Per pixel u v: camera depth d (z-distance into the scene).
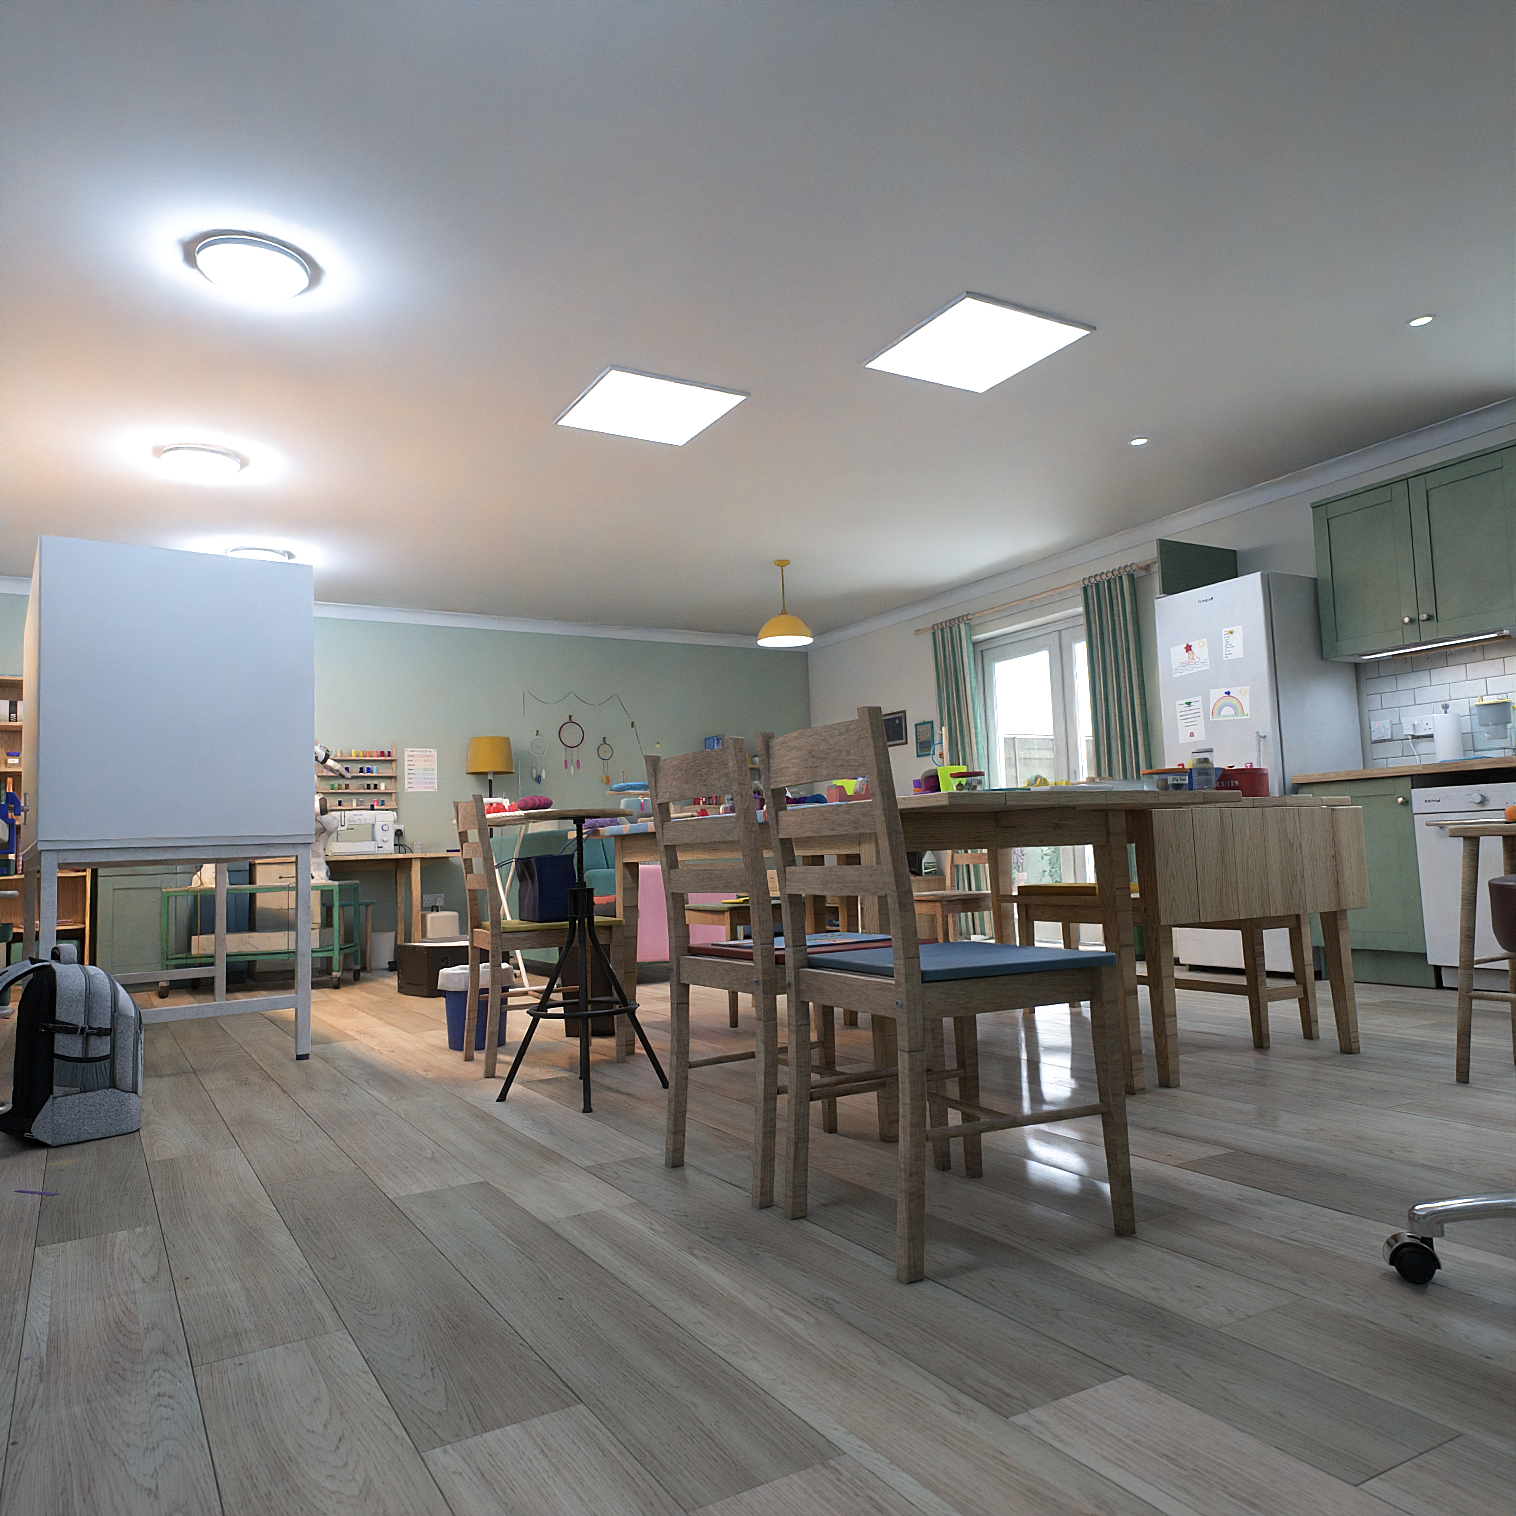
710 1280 1.725
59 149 2.881
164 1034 4.743
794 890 2.007
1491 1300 1.579
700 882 2.253
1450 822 4.494
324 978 6.926
